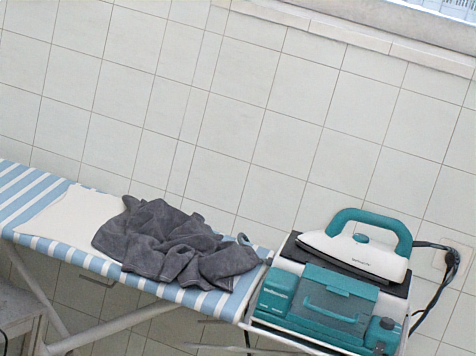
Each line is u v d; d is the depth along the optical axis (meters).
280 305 2.021
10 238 2.168
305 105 2.281
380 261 2.044
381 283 2.051
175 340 2.615
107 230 2.182
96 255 2.126
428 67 2.141
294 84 2.277
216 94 2.362
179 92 2.398
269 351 2.115
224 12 2.292
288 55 2.262
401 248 2.045
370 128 2.235
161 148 2.463
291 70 2.270
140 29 2.389
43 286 2.733
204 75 2.359
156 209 2.277
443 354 2.324
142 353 2.669
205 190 2.449
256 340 2.517
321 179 2.319
